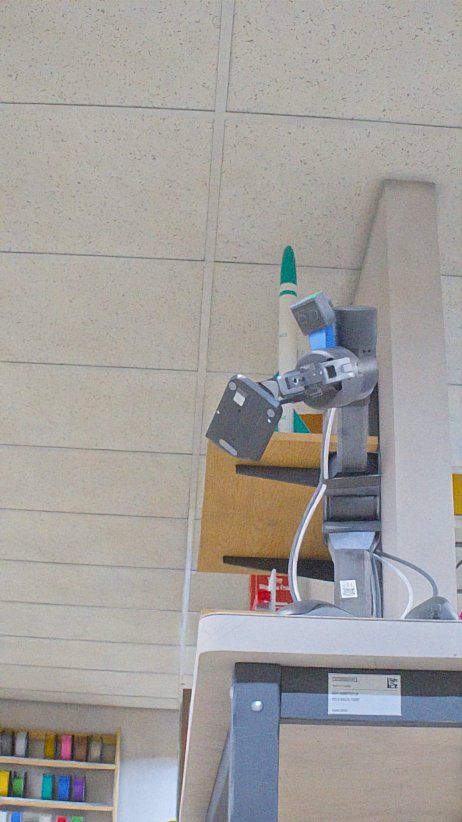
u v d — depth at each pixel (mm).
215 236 3168
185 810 1785
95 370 3839
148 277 3357
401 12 2428
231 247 3217
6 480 4636
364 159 2868
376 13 2434
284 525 3126
